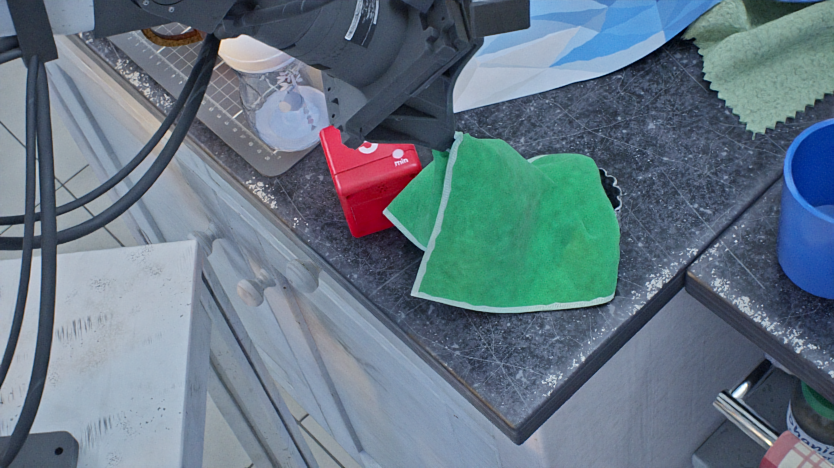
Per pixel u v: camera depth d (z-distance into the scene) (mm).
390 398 1281
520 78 989
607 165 936
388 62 712
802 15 942
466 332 882
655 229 902
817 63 952
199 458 926
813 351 837
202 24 634
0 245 644
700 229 897
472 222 835
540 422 861
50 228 596
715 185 914
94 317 948
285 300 1316
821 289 843
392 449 1467
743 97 947
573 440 962
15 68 2264
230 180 996
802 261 831
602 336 865
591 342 864
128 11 616
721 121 942
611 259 867
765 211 897
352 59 703
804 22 939
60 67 1421
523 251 875
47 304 595
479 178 826
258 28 657
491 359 868
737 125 938
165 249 971
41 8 586
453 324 886
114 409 906
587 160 904
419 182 881
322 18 680
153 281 957
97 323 945
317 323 1312
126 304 950
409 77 709
